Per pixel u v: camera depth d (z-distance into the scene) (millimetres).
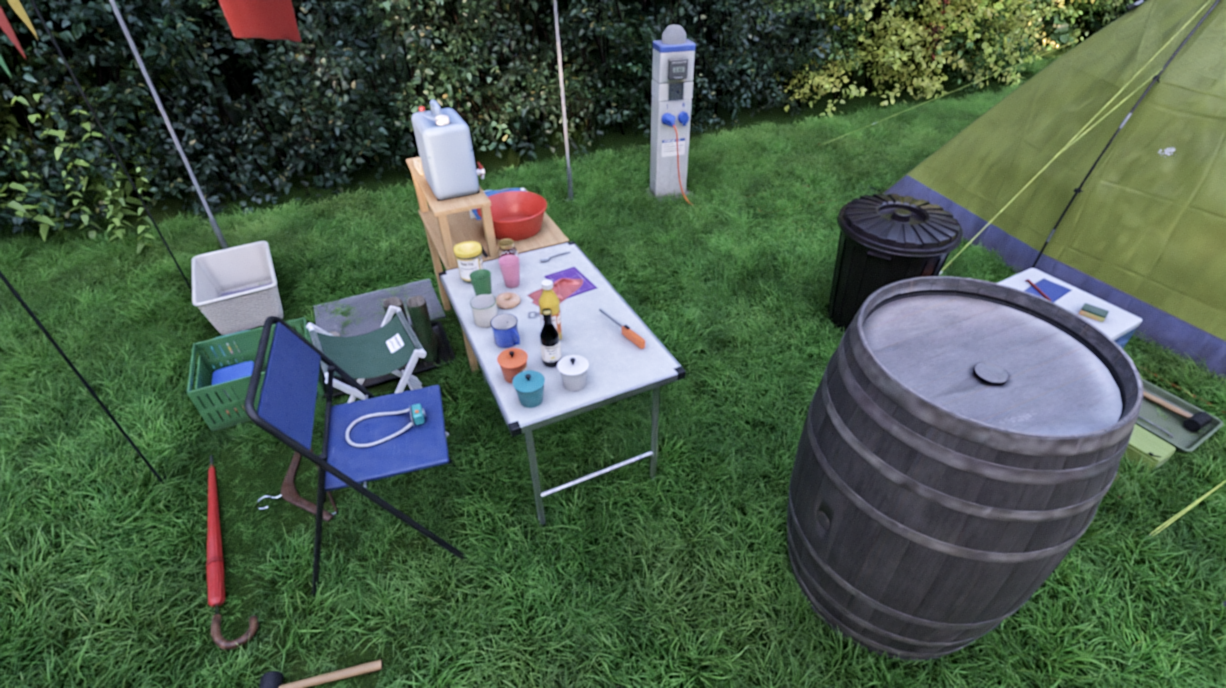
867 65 5765
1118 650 1716
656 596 1833
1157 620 1794
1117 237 2901
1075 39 7158
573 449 2339
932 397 1282
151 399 2554
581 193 4051
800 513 1664
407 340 2234
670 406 2503
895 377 1257
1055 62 3308
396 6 3753
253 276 3261
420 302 2630
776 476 2210
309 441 1537
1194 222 2657
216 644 1730
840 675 1687
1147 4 2968
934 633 1517
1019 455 1150
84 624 1755
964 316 1512
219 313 2838
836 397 1435
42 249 3511
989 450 1163
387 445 1774
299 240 3614
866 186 4268
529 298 2148
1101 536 1993
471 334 1983
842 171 4393
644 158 4591
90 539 1981
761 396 2500
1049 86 3285
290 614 1823
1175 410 2467
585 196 4057
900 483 1291
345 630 1774
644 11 5314
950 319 1503
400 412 1867
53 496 2148
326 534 2042
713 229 3728
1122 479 2211
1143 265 2831
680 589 1858
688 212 3912
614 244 3557
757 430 2411
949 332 1461
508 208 2670
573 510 2067
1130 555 1954
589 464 2270
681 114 3770
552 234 2565
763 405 2497
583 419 2441
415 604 1820
